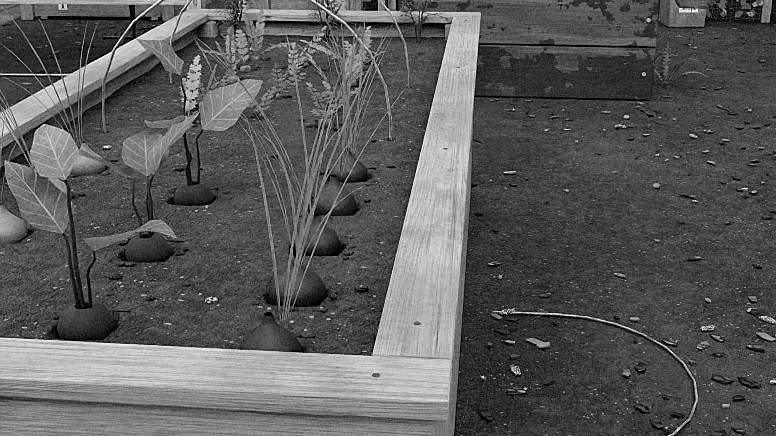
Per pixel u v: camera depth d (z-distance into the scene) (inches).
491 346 74.32
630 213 101.30
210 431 32.36
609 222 98.91
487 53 145.24
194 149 63.79
